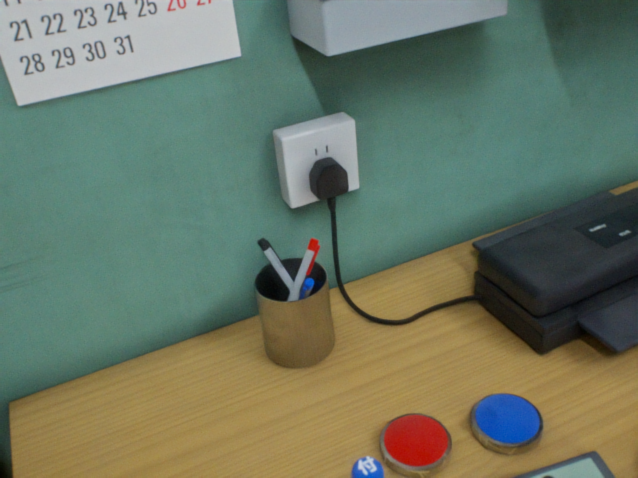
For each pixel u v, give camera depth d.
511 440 0.604
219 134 0.682
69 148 0.625
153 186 0.679
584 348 0.712
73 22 0.569
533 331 0.698
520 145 0.867
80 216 0.661
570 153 0.914
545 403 0.653
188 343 0.779
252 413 0.678
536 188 0.918
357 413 0.665
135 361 0.761
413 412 0.660
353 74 0.714
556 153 0.902
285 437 0.648
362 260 0.847
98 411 0.700
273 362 0.739
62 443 0.668
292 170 0.702
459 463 0.604
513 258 0.724
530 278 0.692
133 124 0.640
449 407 0.661
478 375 0.693
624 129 0.937
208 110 0.665
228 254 0.757
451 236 0.893
